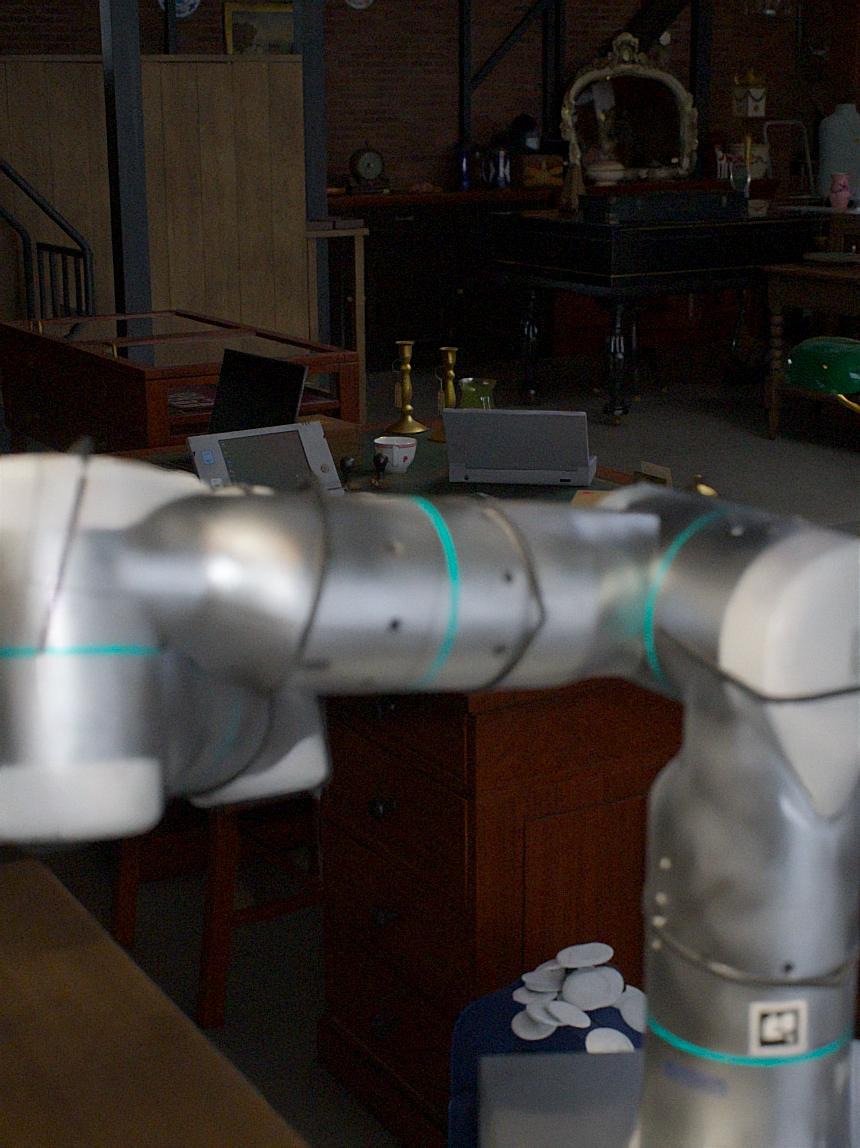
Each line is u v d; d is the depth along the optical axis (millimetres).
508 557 978
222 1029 3092
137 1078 1202
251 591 904
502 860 2484
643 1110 1128
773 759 1011
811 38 13725
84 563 868
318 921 3490
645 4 11267
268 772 1225
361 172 10045
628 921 2615
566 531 1012
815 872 1035
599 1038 2207
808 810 1023
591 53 11150
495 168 10338
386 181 10134
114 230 6391
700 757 1029
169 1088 1190
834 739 1003
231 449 3291
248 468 3294
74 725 860
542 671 1012
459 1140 2353
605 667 1064
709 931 1050
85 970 1351
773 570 988
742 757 1013
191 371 4308
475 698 2366
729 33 11629
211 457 3262
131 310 6416
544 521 1010
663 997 1087
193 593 901
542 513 1018
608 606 1015
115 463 896
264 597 904
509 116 10959
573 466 3570
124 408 4399
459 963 2541
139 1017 1282
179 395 4668
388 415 8858
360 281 7728
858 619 993
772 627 971
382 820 2687
